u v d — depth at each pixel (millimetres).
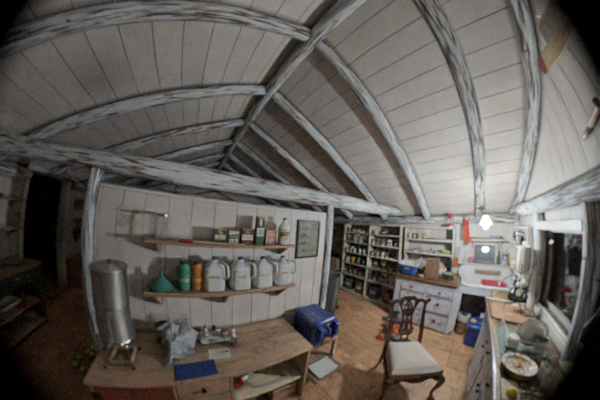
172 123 1903
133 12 359
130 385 300
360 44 1094
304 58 1373
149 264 857
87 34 312
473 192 1607
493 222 1498
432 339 1409
